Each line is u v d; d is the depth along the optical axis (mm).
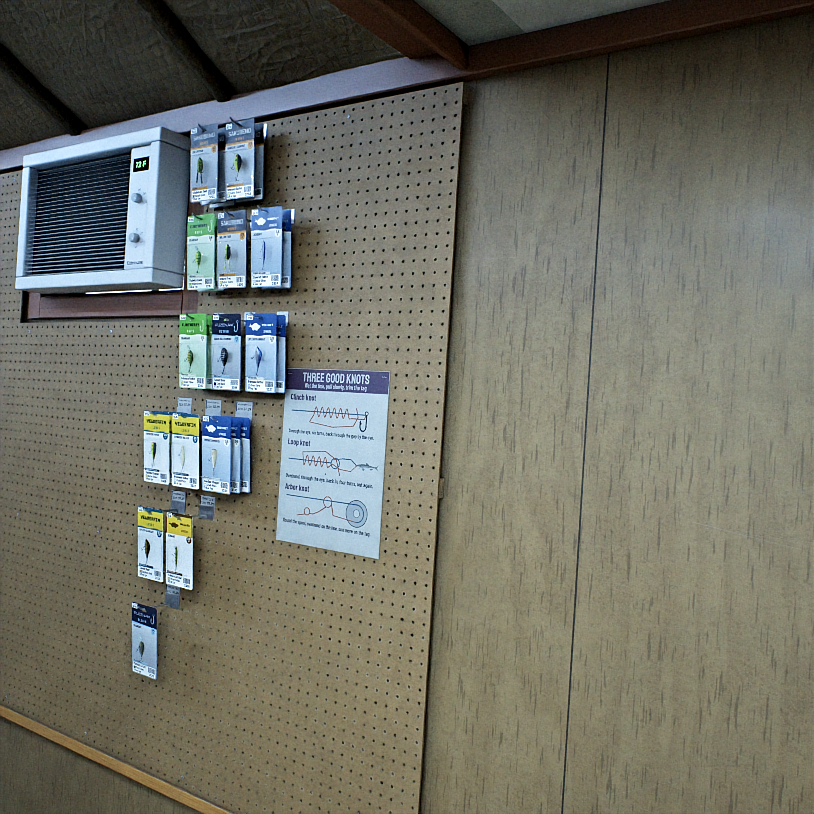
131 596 2055
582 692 1409
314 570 1723
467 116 1582
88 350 2193
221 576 1881
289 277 1751
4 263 2441
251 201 1869
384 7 1330
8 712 2328
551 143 1480
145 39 1848
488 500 1525
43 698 2249
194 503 1938
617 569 1383
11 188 2435
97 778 2144
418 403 1591
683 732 1312
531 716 1461
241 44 1744
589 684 1403
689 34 1337
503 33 1491
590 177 1436
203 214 1974
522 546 1483
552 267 1470
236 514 1859
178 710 1943
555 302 1464
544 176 1486
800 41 1252
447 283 1564
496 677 1503
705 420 1311
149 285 2004
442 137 1583
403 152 1634
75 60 1987
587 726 1402
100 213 2122
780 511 1244
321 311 1739
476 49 1541
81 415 2200
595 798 1389
